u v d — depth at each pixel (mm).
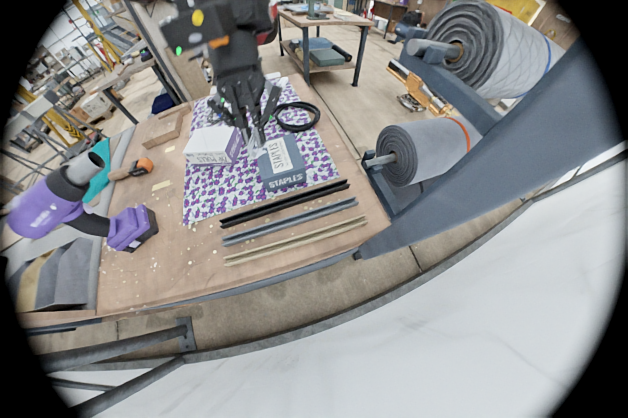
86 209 192
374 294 1056
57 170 133
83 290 242
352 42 3150
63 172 139
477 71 238
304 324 957
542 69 223
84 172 158
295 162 336
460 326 400
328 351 619
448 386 228
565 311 191
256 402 371
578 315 160
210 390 460
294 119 477
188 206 355
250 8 140
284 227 325
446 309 546
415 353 389
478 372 218
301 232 333
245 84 205
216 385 496
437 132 522
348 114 1849
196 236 326
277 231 333
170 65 1145
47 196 124
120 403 334
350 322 894
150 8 809
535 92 116
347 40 3214
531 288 337
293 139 364
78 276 242
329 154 418
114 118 2120
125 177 399
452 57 262
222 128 380
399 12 3043
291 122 471
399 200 878
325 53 1923
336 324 898
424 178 593
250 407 348
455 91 220
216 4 98
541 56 201
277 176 326
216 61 173
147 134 438
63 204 146
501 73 216
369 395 300
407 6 2728
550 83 98
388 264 1142
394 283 1083
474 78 250
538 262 421
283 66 2469
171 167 409
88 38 1951
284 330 944
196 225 336
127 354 786
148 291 270
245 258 292
